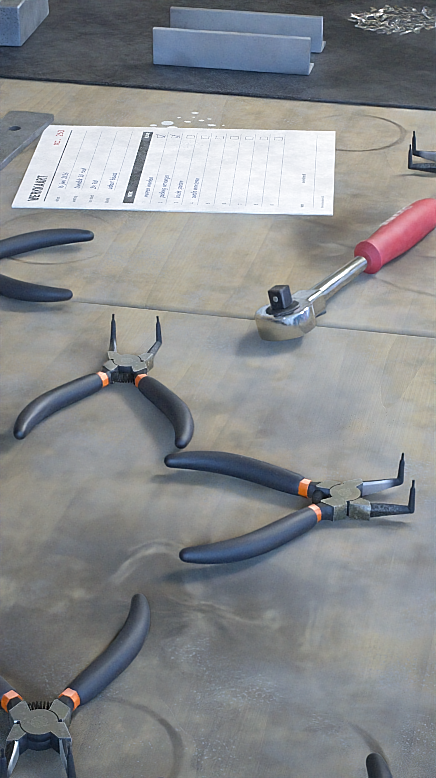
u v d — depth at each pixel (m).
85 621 0.766
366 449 0.890
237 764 0.685
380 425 0.911
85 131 1.275
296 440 0.898
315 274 1.068
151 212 1.151
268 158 1.228
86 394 0.932
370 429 0.907
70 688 0.710
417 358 0.974
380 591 0.784
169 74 1.377
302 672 0.734
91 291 1.049
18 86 1.364
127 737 0.699
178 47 1.387
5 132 1.262
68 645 0.751
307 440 0.898
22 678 0.732
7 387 0.948
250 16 1.419
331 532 0.825
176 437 0.881
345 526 0.829
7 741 0.684
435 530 0.826
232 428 0.909
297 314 0.977
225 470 0.862
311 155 1.233
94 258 1.090
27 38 1.453
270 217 1.143
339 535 0.823
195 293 1.046
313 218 1.141
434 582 0.790
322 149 1.243
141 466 0.877
